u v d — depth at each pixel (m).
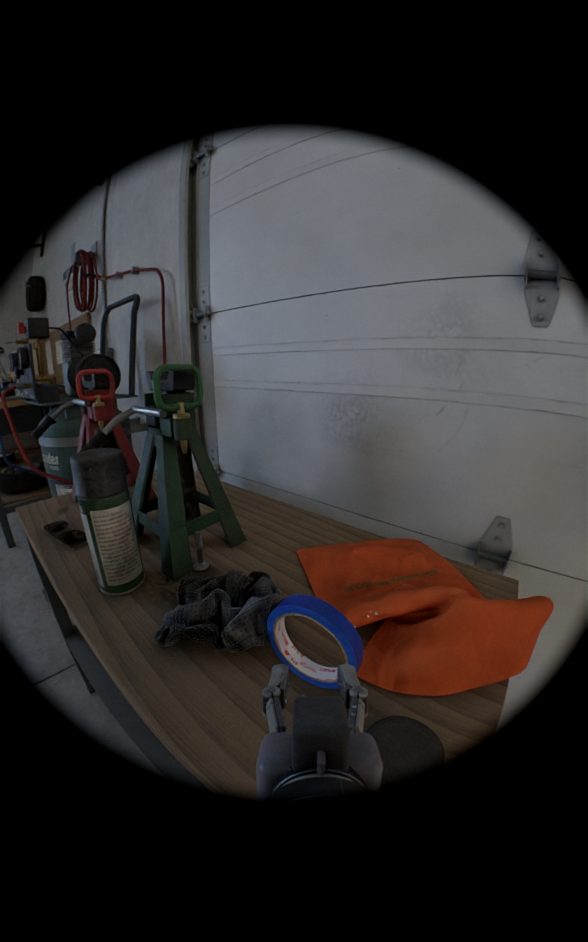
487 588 0.411
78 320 1.732
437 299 0.531
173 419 0.407
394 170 0.503
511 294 0.454
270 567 0.466
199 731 0.230
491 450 0.537
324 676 0.274
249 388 0.889
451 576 0.423
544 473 0.487
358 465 0.722
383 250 0.566
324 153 0.573
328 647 0.325
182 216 0.850
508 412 0.504
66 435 1.028
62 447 1.037
